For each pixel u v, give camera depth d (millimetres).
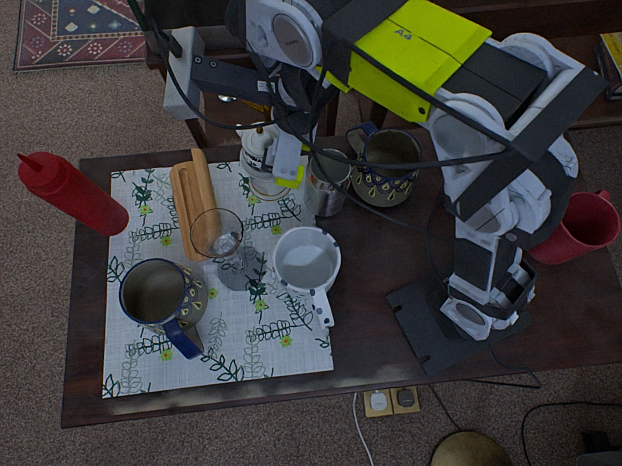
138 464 1187
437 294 536
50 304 1323
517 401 1250
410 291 592
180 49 387
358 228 630
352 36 270
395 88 273
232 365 565
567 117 232
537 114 236
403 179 555
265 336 577
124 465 1186
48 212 1419
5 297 1329
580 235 607
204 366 565
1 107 1543
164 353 569
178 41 395
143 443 1204
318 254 608
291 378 563
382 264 613
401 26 274
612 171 1491
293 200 642
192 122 1095
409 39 269
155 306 576
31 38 1633
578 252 548
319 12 284
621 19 874
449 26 270
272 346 574
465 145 254
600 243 551
